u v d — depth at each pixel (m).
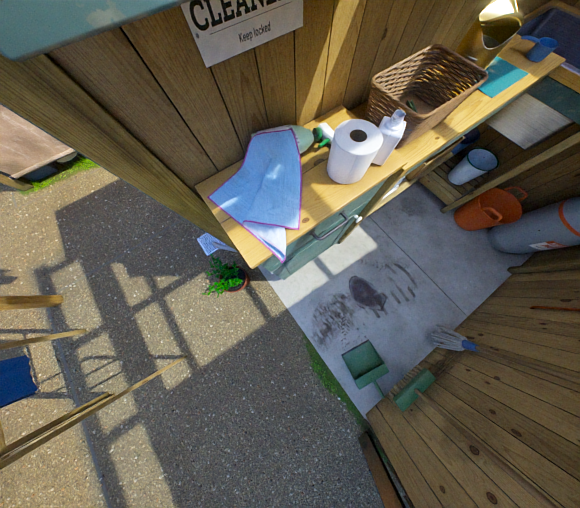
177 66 0.259
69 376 1.110
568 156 1.012
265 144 0.392
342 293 1.240
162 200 0.415
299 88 0.404
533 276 1.124
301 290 1.249
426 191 1.479
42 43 0.082
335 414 1.040
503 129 0.886
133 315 1.214
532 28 0.810
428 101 0.562
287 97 0.404
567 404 0.574
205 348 1.150
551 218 0.991
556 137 1.007
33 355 1.147
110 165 0.299
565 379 0.565
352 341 1.150
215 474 0.967
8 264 1.330
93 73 0.220
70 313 1.222
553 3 0.777
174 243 1.368
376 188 0.553
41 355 1.147
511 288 1.155
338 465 0.973
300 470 0.968
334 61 0.402
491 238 1.315
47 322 1.206
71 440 1.016
